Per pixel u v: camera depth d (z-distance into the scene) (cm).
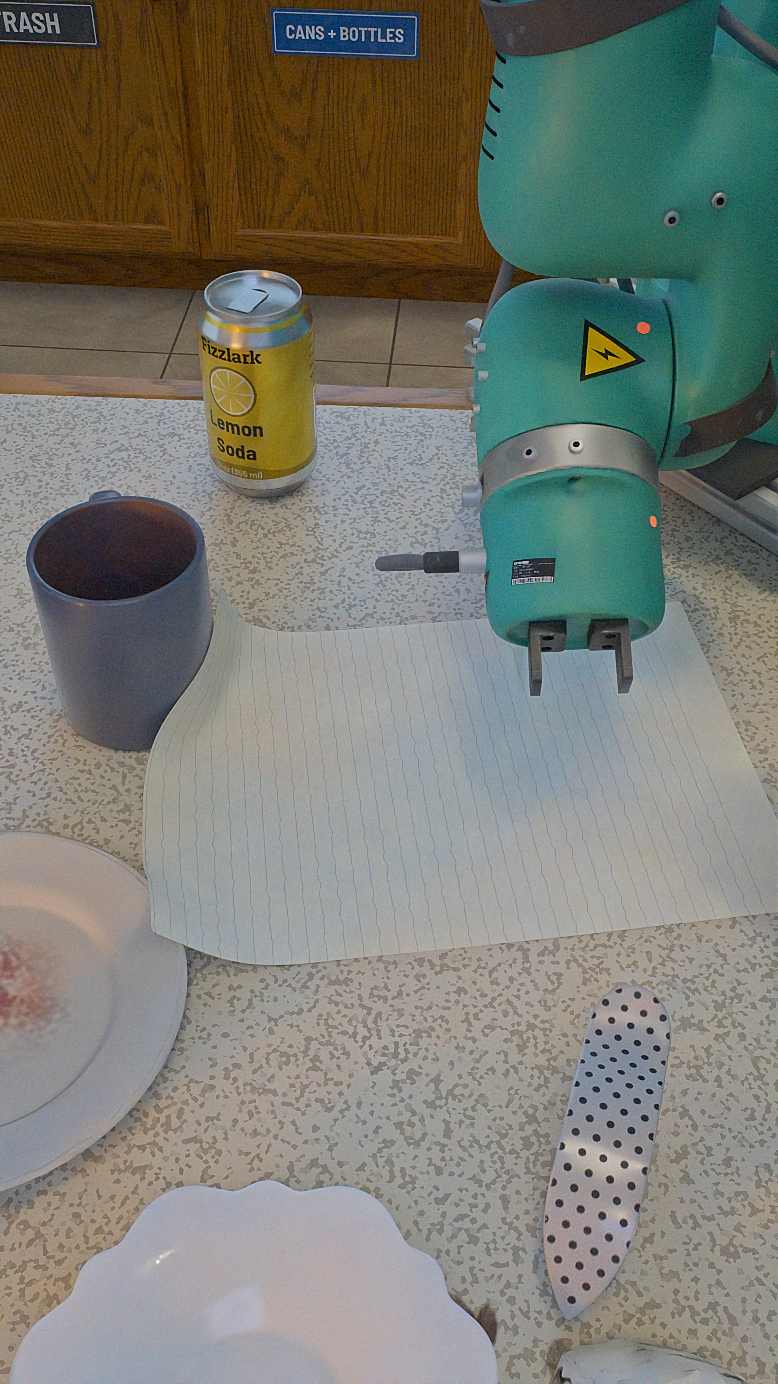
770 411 56.0
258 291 73.2
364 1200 45.9
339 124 221.2
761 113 47.9
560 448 52.9
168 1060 52.4
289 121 221.5
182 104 220.7
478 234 232.0
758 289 51.2
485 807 61.9
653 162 47.5
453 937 56.6
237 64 215.6
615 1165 44.9
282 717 66.1
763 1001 54.5
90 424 85.1
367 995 54.6
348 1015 53.9
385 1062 52.4
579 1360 42.7
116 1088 49.6
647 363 54.6
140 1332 43.3
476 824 61.2
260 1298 44.6
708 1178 49.0
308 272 249.2
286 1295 44.6
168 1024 51.4
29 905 56.9
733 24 50.9
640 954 56.2
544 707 66.7
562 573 52.5
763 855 60.0
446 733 65.4
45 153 228.6
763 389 55.1
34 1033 52.5
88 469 81.5
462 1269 46.6
